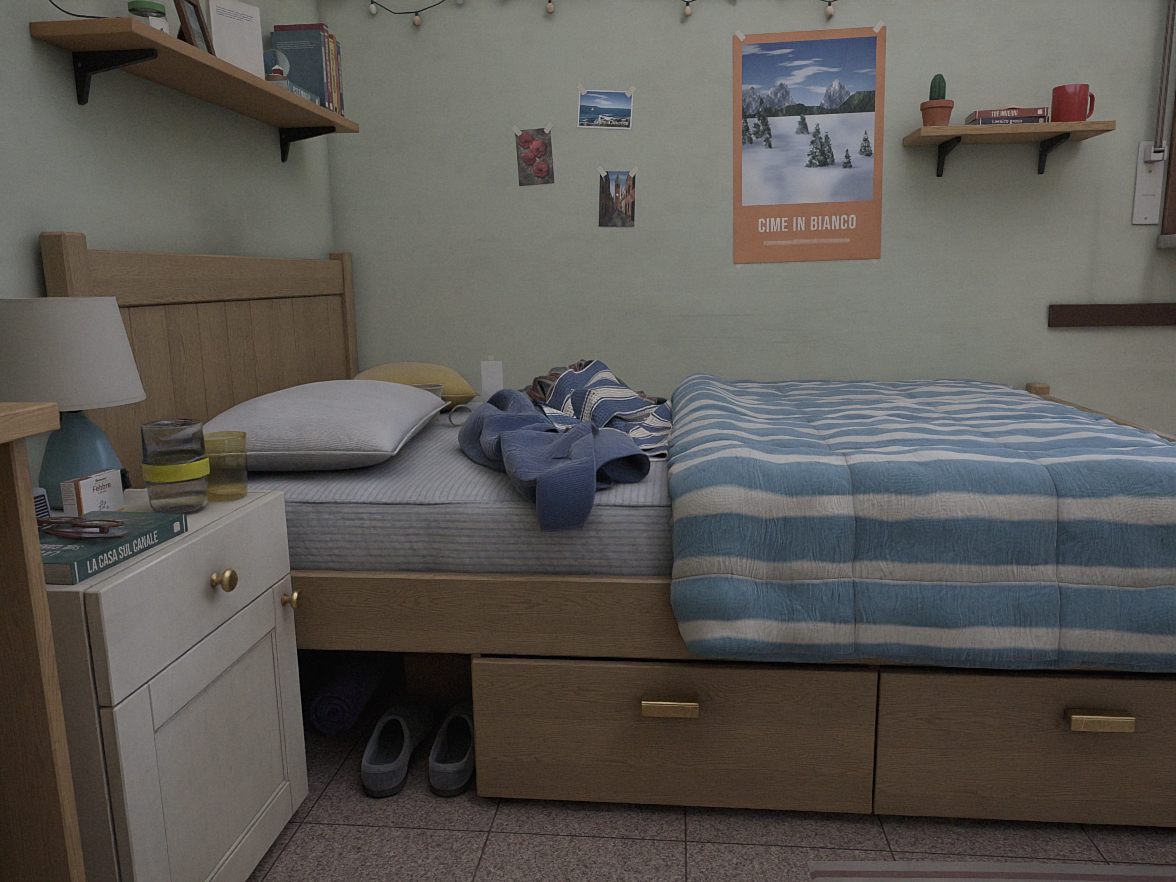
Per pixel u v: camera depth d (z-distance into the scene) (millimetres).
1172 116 2250
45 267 1348
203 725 1127
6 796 872
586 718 1390
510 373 2547
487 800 1463
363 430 1508
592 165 2416
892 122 2319
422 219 2490
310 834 1381
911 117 2312
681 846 1337
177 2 1587
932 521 1250
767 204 2388
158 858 1020
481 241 2485
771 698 1353
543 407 1739
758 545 1277
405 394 1813
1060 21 2235
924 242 2367
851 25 2286
